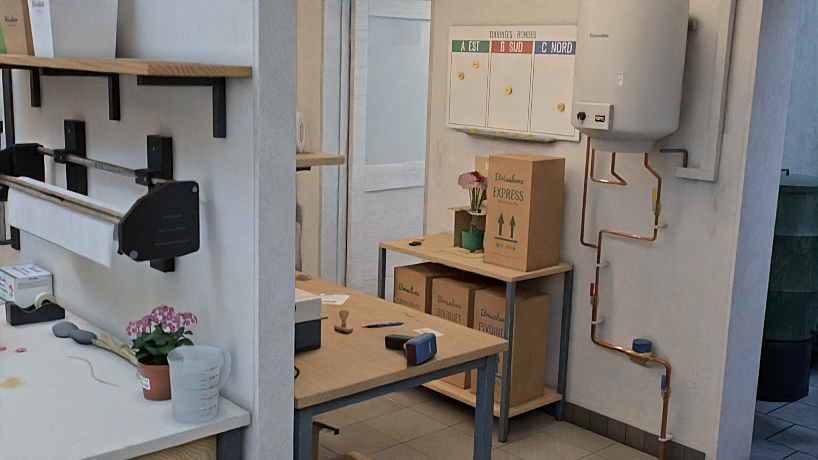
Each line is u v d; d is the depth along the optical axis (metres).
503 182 4.128
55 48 2.214
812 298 4.680
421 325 2.810
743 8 3.553
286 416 2.133
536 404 4.265
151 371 2.113
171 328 2.078
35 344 2.518
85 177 2.645
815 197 4.585
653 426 4.058
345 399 2.320
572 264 4.287
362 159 5.844
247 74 1.941
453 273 4.642
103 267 2.630
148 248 2.038
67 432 1.952
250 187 2.002
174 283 2.315
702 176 3.709
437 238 4.802
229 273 2.107
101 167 2.428
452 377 4.457
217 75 1.894
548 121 4.299
